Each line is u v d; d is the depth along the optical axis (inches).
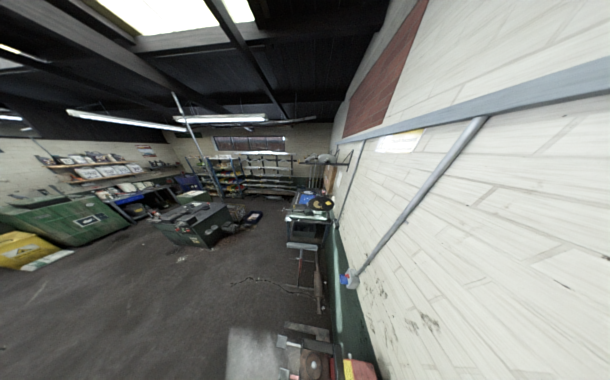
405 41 20.55
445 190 12.15
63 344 41.05
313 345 22.76
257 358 38.68
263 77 47.64
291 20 31.27
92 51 32.77
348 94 59.63
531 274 7.13
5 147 67.12
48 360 37.96
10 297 53.65
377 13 28.89
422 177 14.83
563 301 6.19
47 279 61.05
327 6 29.00
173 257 73.94
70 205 74.09
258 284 59.72
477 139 10.15
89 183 92.71
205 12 31.48
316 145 121.03
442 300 11.41
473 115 9.52
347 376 18.43
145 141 123.78
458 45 12.39
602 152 5.69
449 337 10.60
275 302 52.80
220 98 74.15
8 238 65.15
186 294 55.37
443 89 13.42
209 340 42.20
